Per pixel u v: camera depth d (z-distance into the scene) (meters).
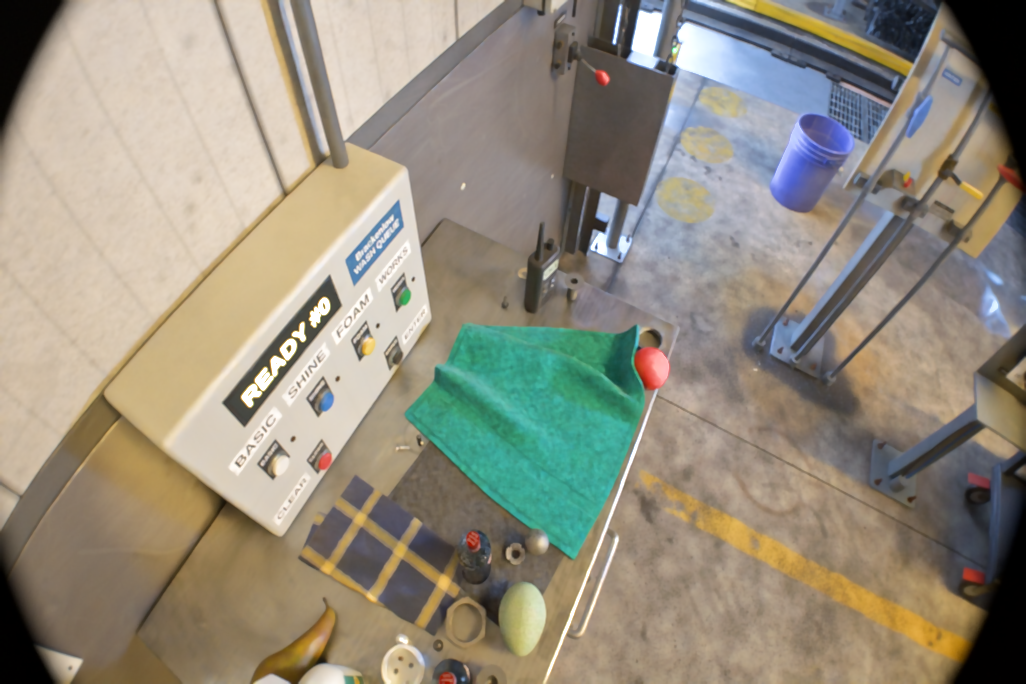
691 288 2.093
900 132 1.139
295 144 0.553
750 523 1.581
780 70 3.129
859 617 1.417
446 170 0.916
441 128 0.840
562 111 1.417
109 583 0.512
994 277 2.226
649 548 1.538
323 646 0.564
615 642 1.395
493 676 0.546
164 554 0.590
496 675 0.542
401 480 0.693
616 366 0.796
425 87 0.744
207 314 0.470
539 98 1.209
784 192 2.347
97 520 0.472
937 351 1.962
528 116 1.189
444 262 0.910
